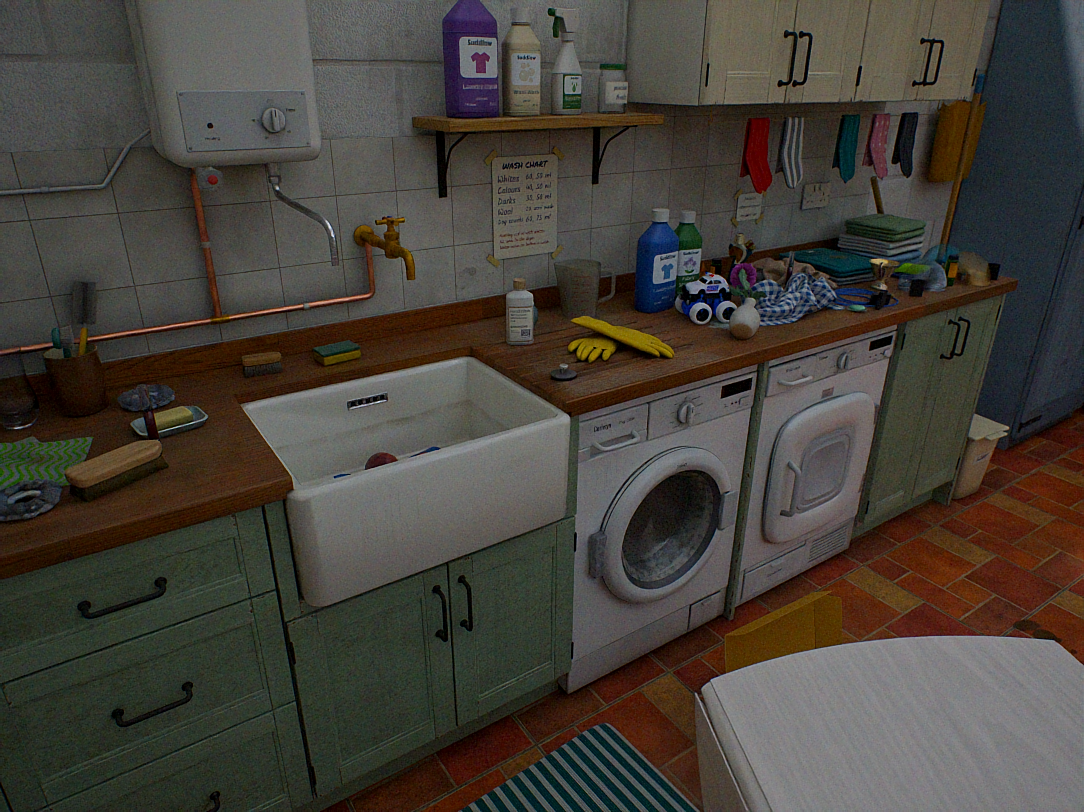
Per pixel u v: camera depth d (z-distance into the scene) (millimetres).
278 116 1406
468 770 1796
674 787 1751
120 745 1293
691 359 1804
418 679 1641
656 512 2287
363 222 1806
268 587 1342
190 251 1612
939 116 3008
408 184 1837
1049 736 1013
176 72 1304
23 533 1106
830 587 2449
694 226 2203
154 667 1278
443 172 1875
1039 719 1040
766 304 2160
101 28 1406
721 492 1997
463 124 1664
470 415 1919
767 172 2170
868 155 2431
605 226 2228
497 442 1464
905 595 2414
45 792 1239
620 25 2036
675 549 2094
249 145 1408
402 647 1582
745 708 1054
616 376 1699
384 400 1771
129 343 1607
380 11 1673
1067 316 3184
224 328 1708
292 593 1376
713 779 1049
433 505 1430
